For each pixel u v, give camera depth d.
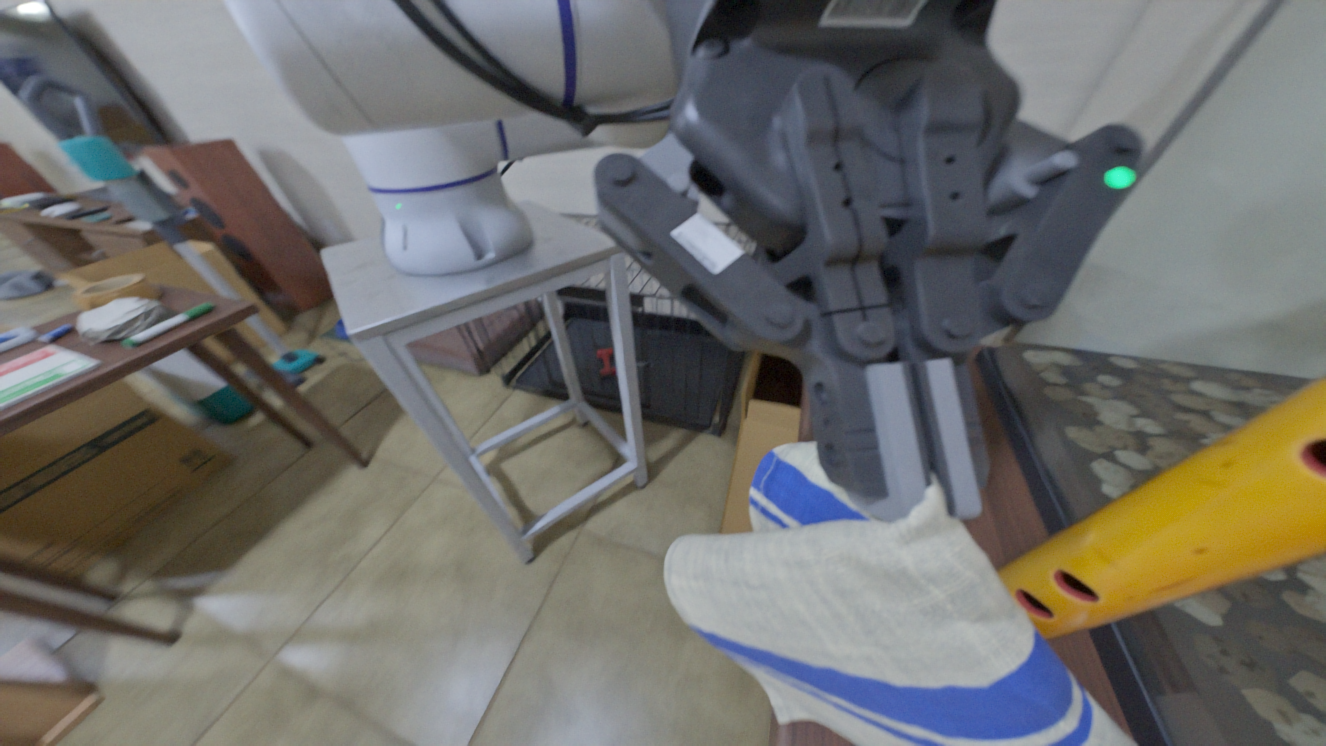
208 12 1.352
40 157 2.497
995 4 0.091
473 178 0.469
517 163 1.328
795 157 0.085
